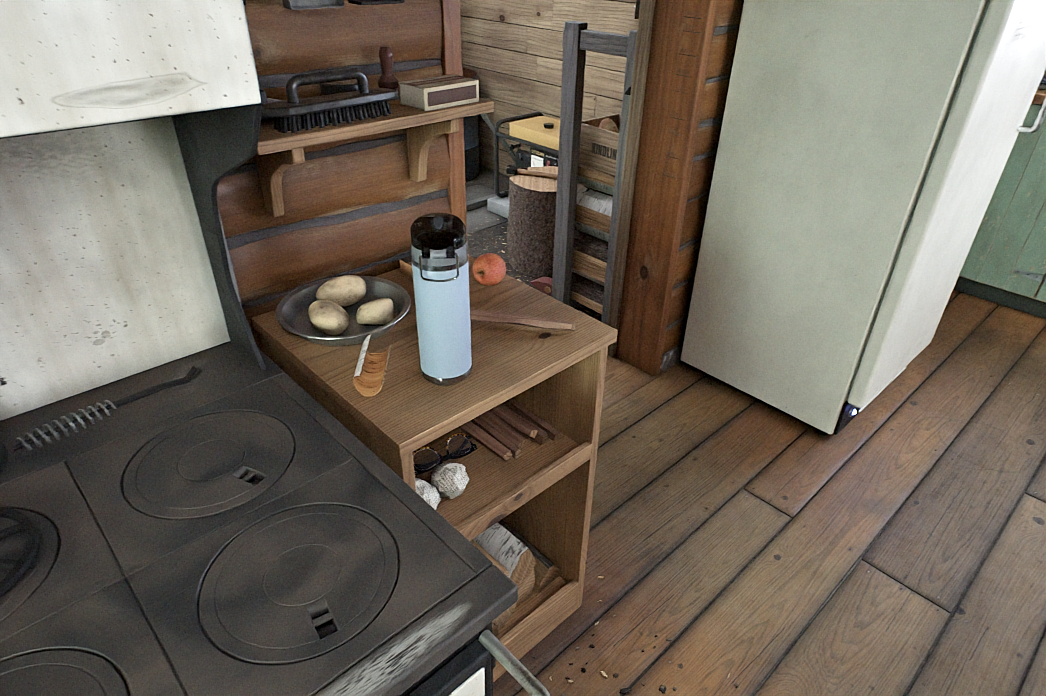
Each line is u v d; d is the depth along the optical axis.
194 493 0.790
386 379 1.031
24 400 0.904
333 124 1.008
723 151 2.032
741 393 2.351
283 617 0.652
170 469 0.824
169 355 1.017
